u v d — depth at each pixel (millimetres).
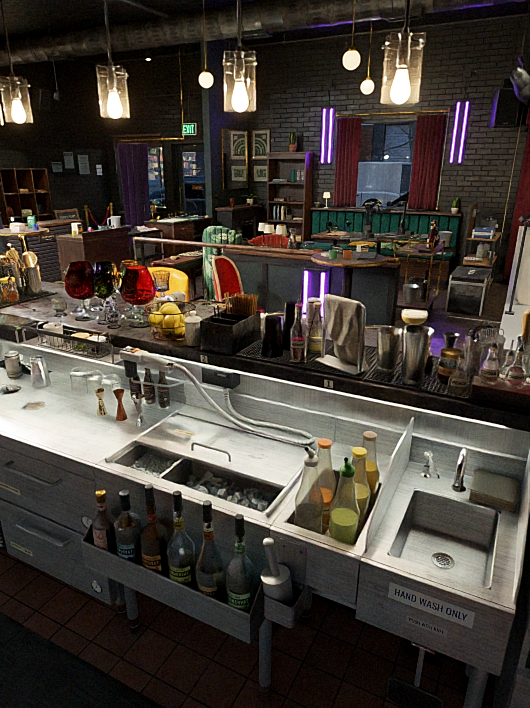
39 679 1801
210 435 1842
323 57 8052
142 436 1834
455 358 1535
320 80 8183
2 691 1759
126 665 1857
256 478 1598
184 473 1753
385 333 1671
